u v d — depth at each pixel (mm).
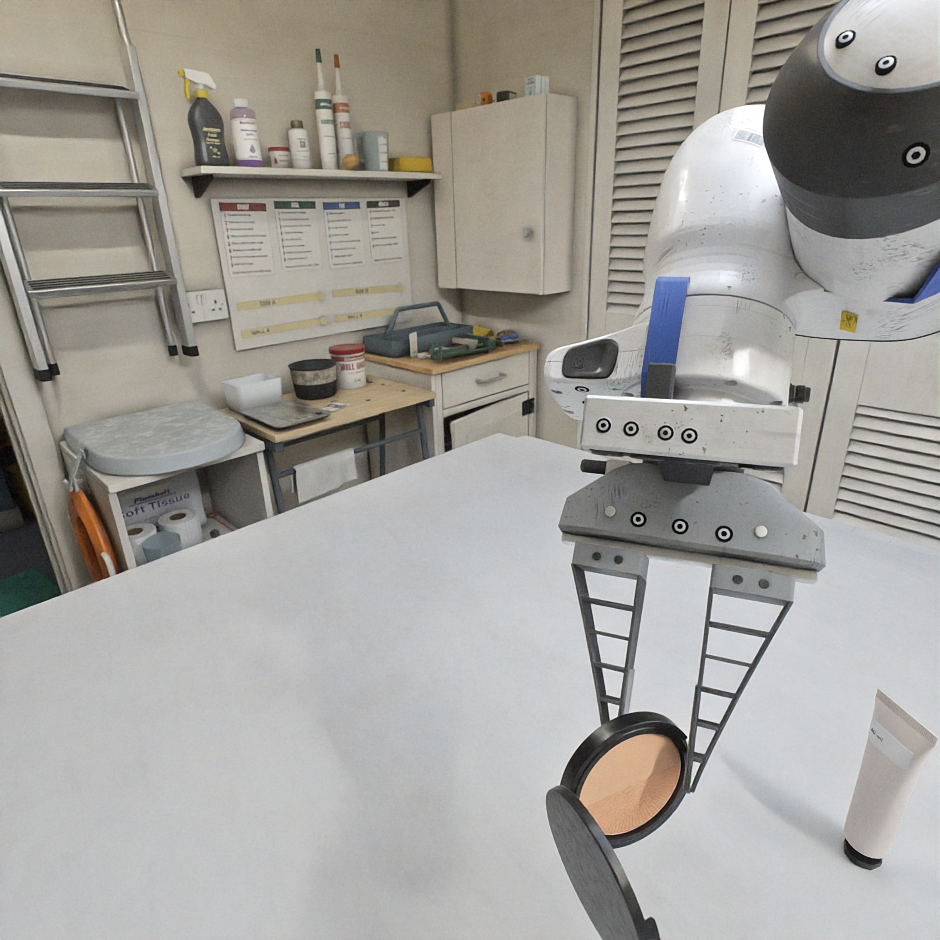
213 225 1817
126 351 1739
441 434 2112
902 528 1653
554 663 669
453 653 690
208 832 495
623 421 275
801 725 579
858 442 1668
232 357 1958
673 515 316
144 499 1742
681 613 746
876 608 743
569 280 2153
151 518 1770
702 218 330
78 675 675
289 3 1809
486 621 743
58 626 760
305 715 610
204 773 549
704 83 1675
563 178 1998
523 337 2328
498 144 2013
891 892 436
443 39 2205
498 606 770
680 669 655
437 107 2260
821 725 578
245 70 1772
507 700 620
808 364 1689
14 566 2512
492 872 458
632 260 1993
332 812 509
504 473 1169
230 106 1768
